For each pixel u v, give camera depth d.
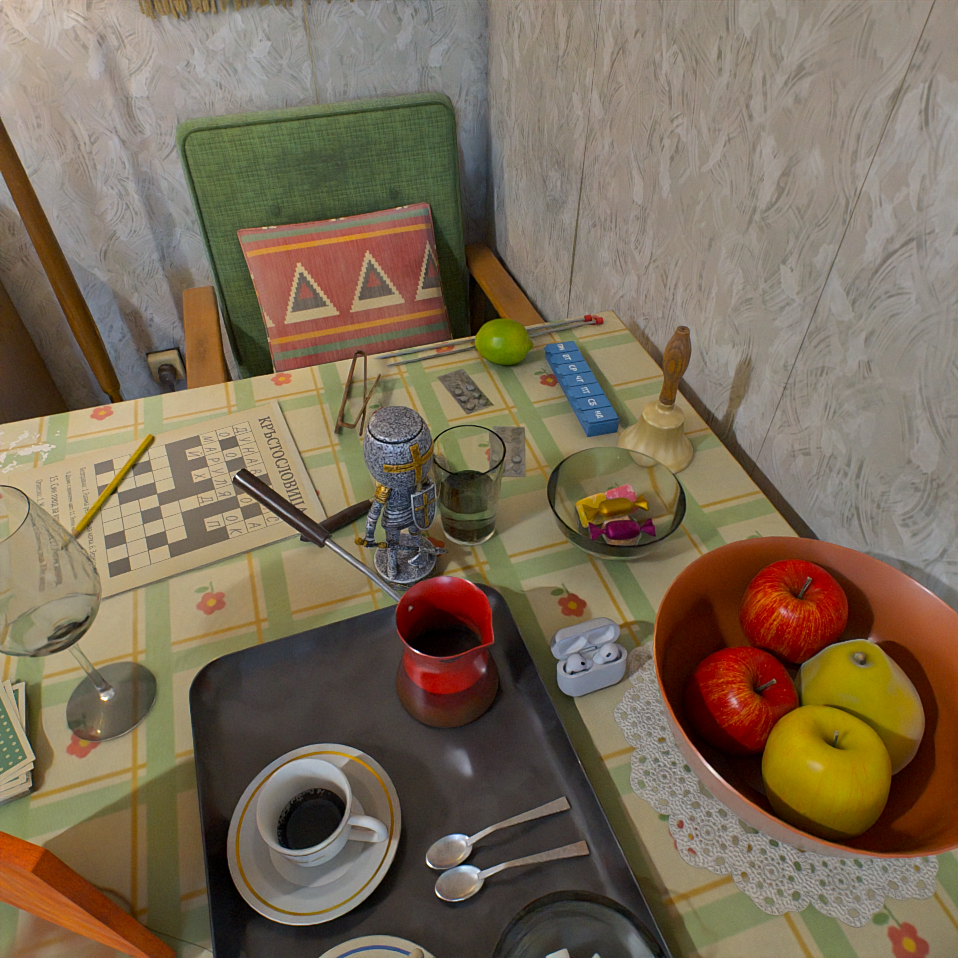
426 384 0.887
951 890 0.499
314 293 1.305
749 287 0.791
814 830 0.457
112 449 0.802
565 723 0.583
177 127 1.232
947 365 0.576
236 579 0.683
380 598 0.668
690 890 0.499
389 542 0.648
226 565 0.694
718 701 0.513
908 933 0.481
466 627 0.606
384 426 0.560
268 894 0.482
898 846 0.470
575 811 0.532
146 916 0.488
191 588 0.676
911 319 0.599
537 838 0.521
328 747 0.548
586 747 0.570
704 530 0.725
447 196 1.402
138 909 0.491
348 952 0.457
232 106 1.319
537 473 0.781
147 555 0.699
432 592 0.569
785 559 0.569
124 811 0.536
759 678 0.525
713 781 0.466
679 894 0.497
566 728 0.580
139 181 1.356
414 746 0.568
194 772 0.556
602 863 0.506
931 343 0.586
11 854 0.325
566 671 0.585
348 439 0.818
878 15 0.566
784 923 0.485
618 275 1.076
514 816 0.531
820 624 0.528
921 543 0.641
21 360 1.399
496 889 0.498
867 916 0.486
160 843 0.520
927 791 0.508
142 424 0.836
